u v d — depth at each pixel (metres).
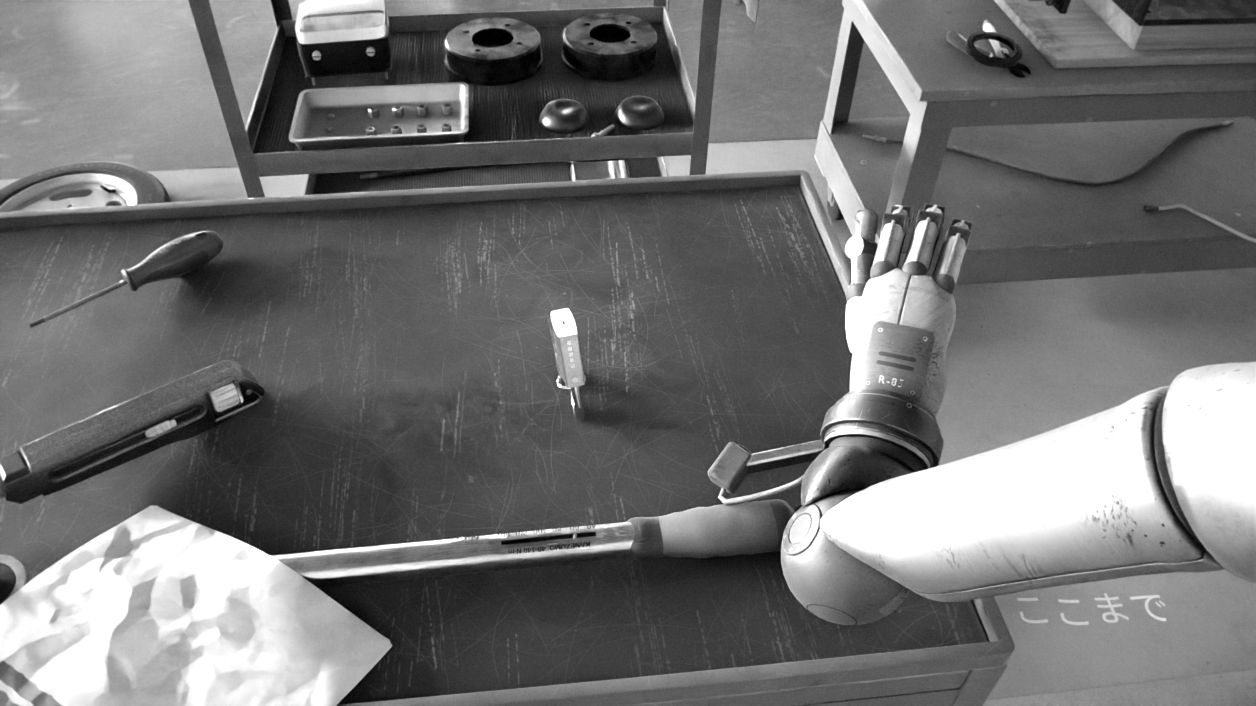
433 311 0.711
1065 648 1.592
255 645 0.501
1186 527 0.327
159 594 0.515
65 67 2.925
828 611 0.485
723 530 0.551
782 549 0.505
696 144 1.717
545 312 0.712
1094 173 2.174
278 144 1.718
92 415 0.633
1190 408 0.321
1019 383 2.028
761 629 0.530
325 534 0.570
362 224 0.784
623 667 0.513
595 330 0.699
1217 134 2.306
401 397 0.649
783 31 3.154
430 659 0.514
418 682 0.505
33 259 0.747
